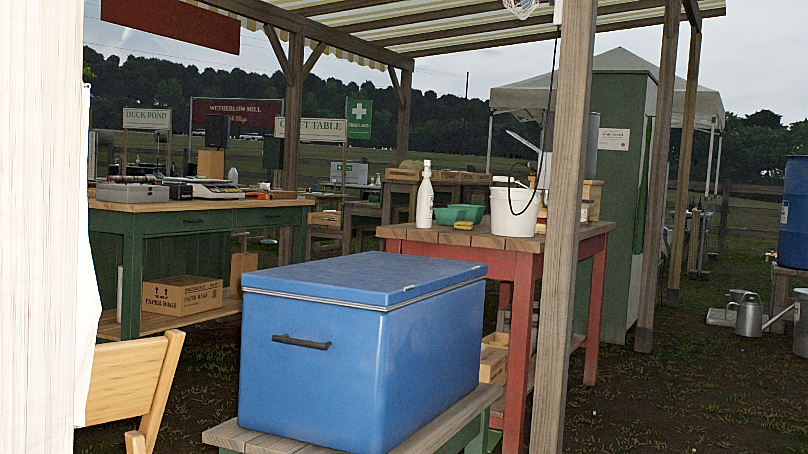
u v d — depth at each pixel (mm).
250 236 10660
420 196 2843
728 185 12513
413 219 5738
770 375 4551
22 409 581
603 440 3247
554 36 7287
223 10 5562
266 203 4344
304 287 1827
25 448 587
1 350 560
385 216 5832
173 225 3708
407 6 6029
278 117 10184
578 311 5246
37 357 589
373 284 1845
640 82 5002
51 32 574
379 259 2337
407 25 6694
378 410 1768
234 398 3507
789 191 5931
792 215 5888
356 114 13830
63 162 595
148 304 4133
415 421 1959
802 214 5812
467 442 2308
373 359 1761
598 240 3852
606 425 3446
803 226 5806
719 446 3260
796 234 5851
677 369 4559
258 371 1894
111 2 4223
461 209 3140
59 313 604
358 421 1785
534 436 2498
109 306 4189
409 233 2780
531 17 6662
